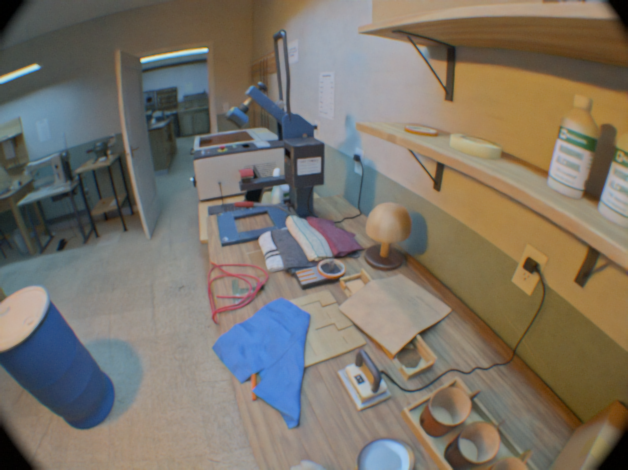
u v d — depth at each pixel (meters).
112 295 1.927
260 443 0.420
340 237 1.008
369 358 0.501
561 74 0.347
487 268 0.674
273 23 2.029
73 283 1.981
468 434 0.382
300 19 1.491
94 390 0.982
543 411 0.394
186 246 2.633
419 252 0.961
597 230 0.222
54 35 1.733
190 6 2.363
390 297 0.731
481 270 0.696
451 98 0.664
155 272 2.248
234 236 1.052
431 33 0.495
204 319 1.824
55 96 2.117
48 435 0.773
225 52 2.853
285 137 0.999
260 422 0.463
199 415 1.184
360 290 0.769
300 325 0.683
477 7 0.289
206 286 2.134
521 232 0.552
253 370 0.565
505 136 0.542
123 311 1.791
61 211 2.791
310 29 1.395
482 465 0.329
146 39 2.360
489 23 0.310
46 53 1.788
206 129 8.163
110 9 1.845
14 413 0.780
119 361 1.390
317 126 1.581
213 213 1.495
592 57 0.251
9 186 2.096
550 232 0.471
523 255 0.549
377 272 0.901
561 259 0.447
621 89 0.238
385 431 0.443
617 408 0.235
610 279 0.325
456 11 0.329
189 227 2.969
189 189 3.987
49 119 2.203
